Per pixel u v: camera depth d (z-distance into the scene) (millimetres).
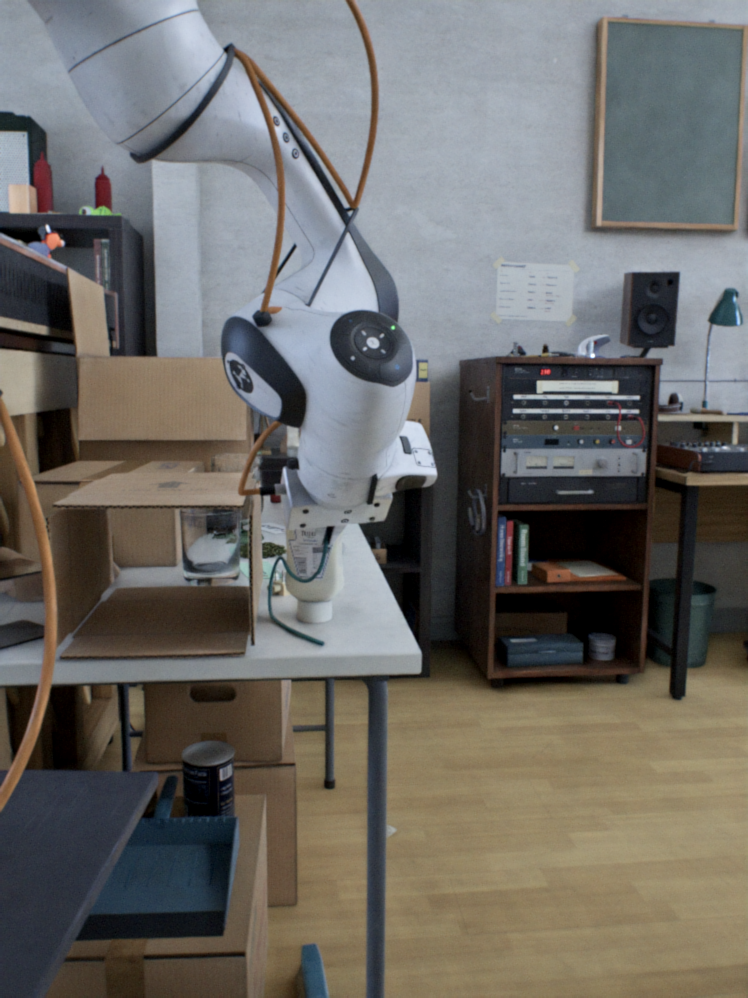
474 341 3107
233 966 1038
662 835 1853
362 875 1697
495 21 2956
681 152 3024
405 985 1386
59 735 1841
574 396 2604
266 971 1416
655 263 3138
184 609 1004
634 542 2776
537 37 2979
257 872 1225
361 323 646
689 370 3210
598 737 2366
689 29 2970
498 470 2599
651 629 2872
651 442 2641
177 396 1586
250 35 2877
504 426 2594
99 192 2740
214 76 605
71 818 600
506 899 1621
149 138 608
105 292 2075
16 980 436
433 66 2955
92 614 979
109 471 1336
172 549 1242
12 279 1369
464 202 3033
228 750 1352
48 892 512
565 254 3098
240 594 1076
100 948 1041
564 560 3029
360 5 2901
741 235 3158
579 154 3052
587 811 1957
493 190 3038
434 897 1626
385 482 753
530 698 2656
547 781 2104
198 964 1034
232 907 1127
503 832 1864
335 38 2908
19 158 2591
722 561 3334
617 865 1737
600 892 1644
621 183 3018
